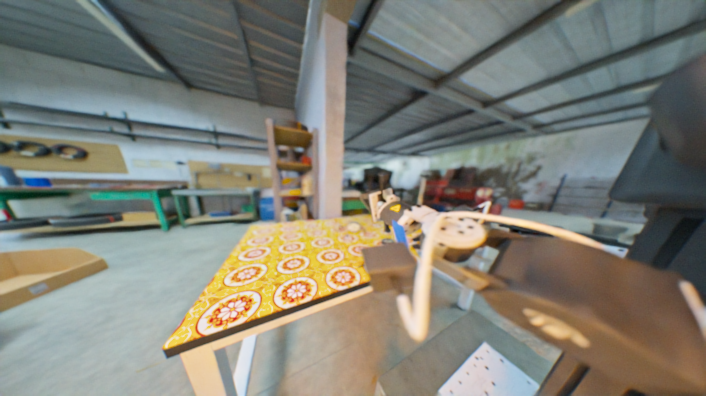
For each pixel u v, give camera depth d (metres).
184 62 1.786
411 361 0.362
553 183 4.695
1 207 1.777
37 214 1.959
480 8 1.242
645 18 1.350
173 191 2.052
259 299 0.331
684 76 0.075
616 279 0.091
